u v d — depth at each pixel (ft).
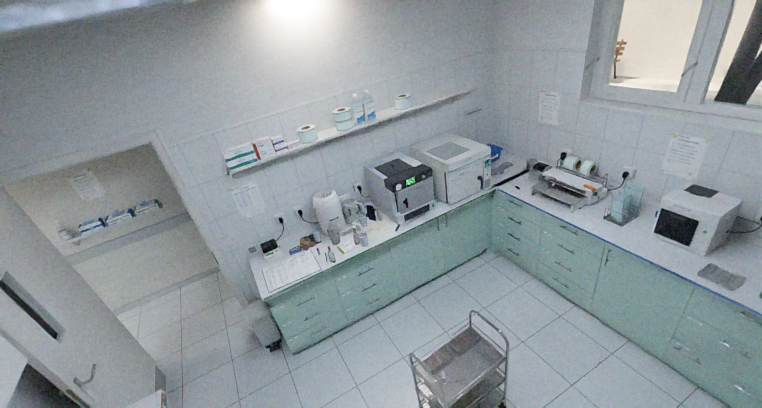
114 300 13.044
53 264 7.438
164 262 13.328
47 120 6.841
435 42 10.067
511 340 9.429
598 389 7.986
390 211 9.928
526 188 10.290
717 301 6.468
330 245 9.640
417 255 10.708
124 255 12.555
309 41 8.474
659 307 7.544
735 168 6.922
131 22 6.818
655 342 7.970
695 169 7.519
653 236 7.726
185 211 12.916
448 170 9.510
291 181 9.748
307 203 10.270
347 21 8.693
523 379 8.484
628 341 8.816
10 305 5.754
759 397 6.440
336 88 9.271
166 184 12.237
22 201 10.582
